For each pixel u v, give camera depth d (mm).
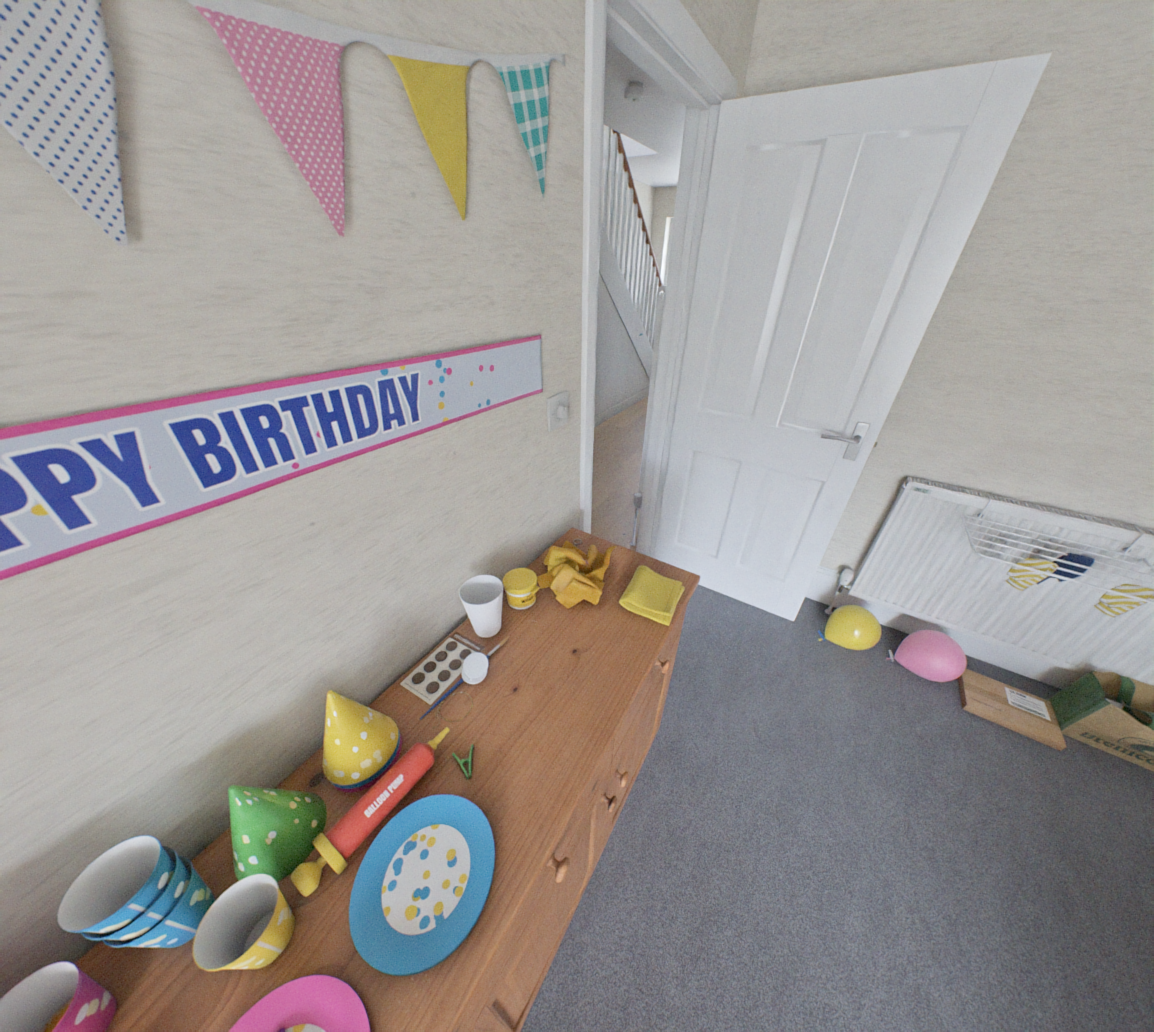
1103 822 1314
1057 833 1286
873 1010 972
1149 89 1014
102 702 431
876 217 1199
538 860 550
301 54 404
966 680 1715
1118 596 1244
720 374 1644
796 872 1189
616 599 974
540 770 646
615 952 1043
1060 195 1157
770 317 1463
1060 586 1509
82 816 446
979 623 1721
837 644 1867
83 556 386
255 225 420
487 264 689
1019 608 1617
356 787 612
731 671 1765
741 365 1586
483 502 871
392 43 468
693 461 1900
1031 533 1481
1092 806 1353
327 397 526
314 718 668
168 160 358
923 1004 982
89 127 314
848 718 1595
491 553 953
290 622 582
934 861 1218
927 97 1046
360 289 527
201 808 554
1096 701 1461
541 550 1157
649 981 1003
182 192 370
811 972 1022
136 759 473
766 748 1490
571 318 942
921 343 1462
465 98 562
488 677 786
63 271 328
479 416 782
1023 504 1474
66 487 362
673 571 1066
